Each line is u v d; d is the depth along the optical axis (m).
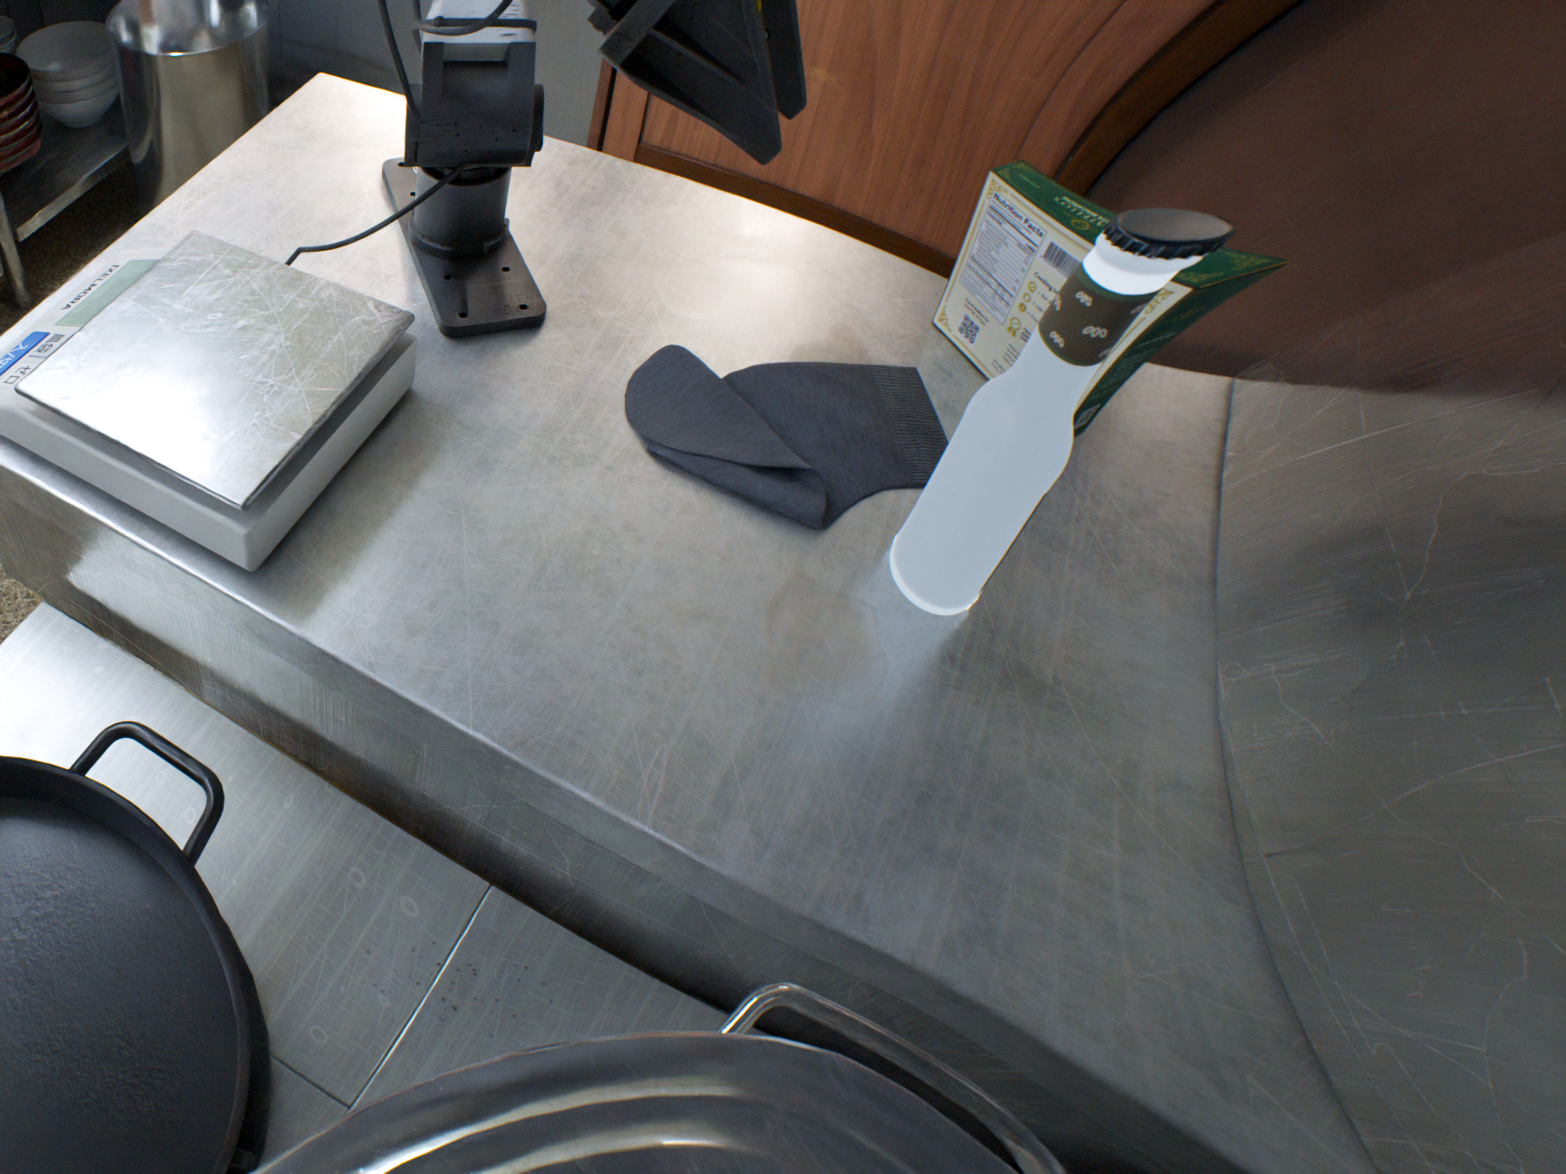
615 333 0.659
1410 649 0.412
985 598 0.503
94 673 0.686
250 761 0.636
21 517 0.677
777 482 0.558
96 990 0.506
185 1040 0.487
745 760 0.465
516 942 0.552
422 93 0.608
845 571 0.527
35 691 0.681
